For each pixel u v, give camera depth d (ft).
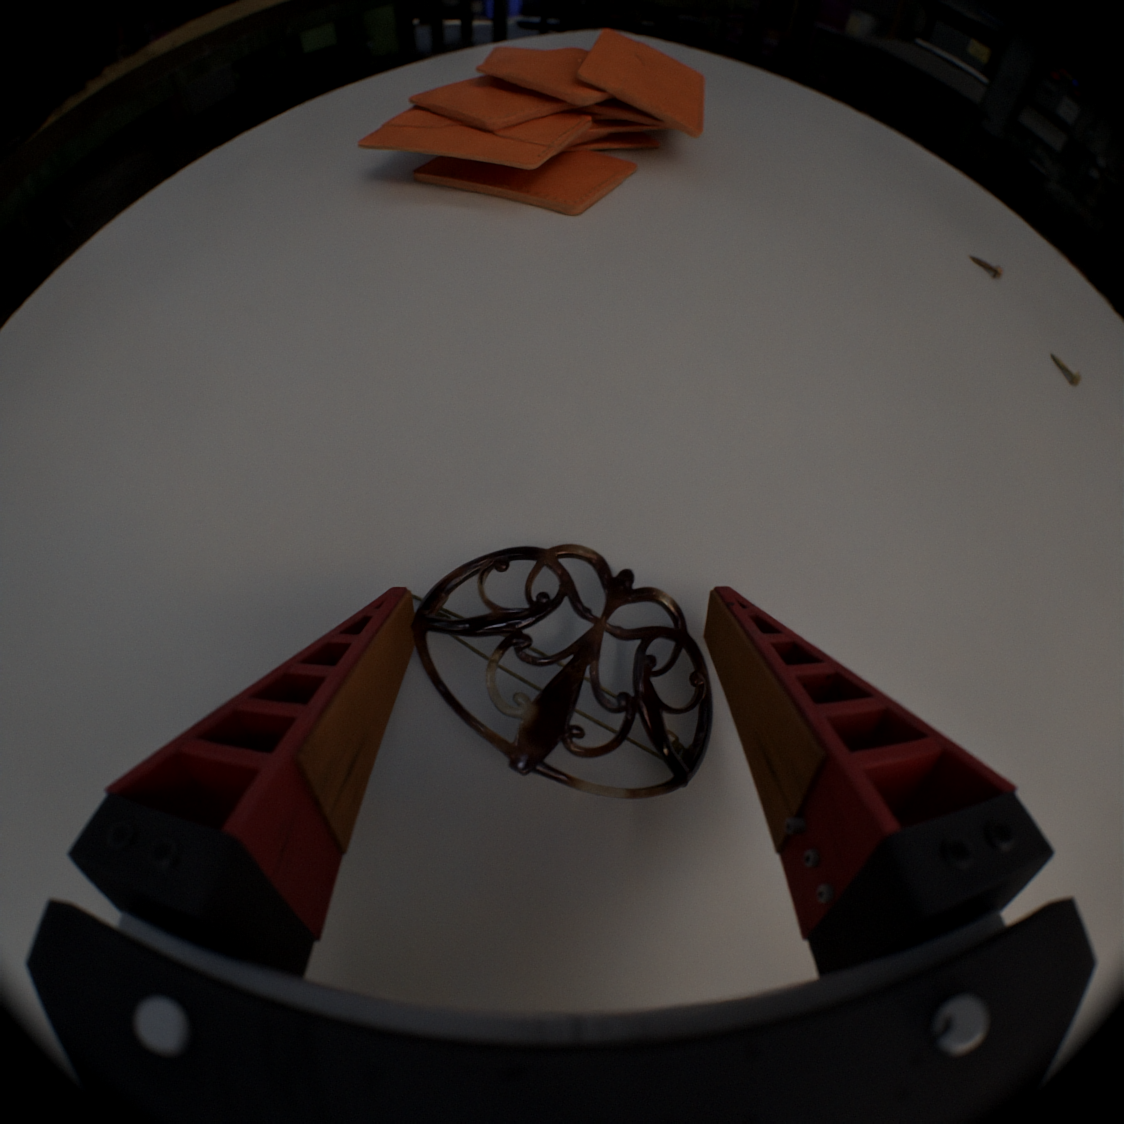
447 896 0.334
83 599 0.402
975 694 0.404
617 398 0.512
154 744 0.356
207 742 0.188
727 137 0.853
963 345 0.617
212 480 0.461
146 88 1.136
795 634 0.299
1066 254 7.252
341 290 0.574
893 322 0.611
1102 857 0.306
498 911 0.331
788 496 0.478
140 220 0.735
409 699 0.393
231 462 0.470
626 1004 0.300
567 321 0.554
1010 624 0.434
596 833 0.359
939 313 0.643
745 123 0.920
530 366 0.524
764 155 0.827
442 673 0.402
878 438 0.516
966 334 0.632
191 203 0.734
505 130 0.603
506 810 0.363
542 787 0.372
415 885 0.335
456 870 0.343
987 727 0.390
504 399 0.506
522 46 1.226
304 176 0.732
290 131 0.870
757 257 0.637
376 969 0.302
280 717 0.218
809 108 1.108
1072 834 0.329
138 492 0.454
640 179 0.715
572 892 0.340
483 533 0.449
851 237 0.705
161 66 1.105
